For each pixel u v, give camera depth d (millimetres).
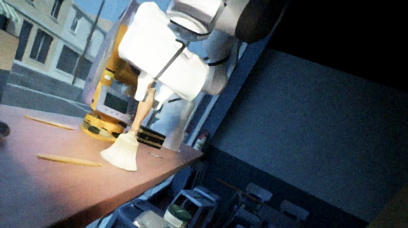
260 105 3804
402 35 3080
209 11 342
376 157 3287
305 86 3543
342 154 3435
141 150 741
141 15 367
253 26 432
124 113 592
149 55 392
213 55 912
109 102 572
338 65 3367
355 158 3379
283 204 3496
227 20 454
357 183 3394
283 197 3784
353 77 3312
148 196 2996
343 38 3320
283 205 3494
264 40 3458
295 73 3579
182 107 1018
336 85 3395
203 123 3895
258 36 450
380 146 3260
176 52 404
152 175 524
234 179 4057
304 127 3592
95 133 603
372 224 3316
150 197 3155
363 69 3263
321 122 3502
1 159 284
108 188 347
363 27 3226
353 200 3429
